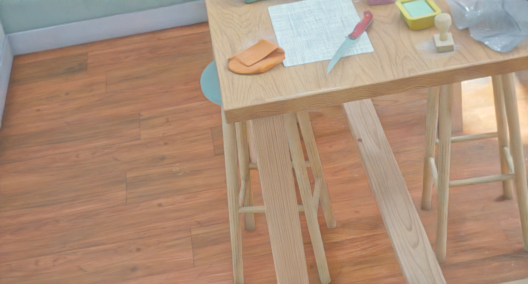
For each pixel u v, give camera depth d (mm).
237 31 2292
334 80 2056
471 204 3105
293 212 2241
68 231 3273
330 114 3358
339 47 2129
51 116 3894
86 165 3578
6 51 4237
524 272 2826
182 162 3511
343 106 3230
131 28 4359
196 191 3358
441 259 2893
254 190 3318
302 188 2744
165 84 3978
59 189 3477
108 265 3102
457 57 2064
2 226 3345
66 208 3379
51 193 3464
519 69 2051
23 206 3423
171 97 3888
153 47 4251
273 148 2144
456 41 2119
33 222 3340
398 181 2859
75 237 3241
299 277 2344
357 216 3133
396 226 2697
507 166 3015
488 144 3351
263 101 2026
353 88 2029
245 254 3056
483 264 2876
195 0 4337
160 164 3519
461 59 2056
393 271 2903
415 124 3507
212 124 3688
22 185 3529
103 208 3351
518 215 3032
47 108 3949
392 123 3532
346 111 3197
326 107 3342
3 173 3609
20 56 4351
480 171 3236
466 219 3049
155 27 4370
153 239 3177
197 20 4375
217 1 2436
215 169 3448
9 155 3703
